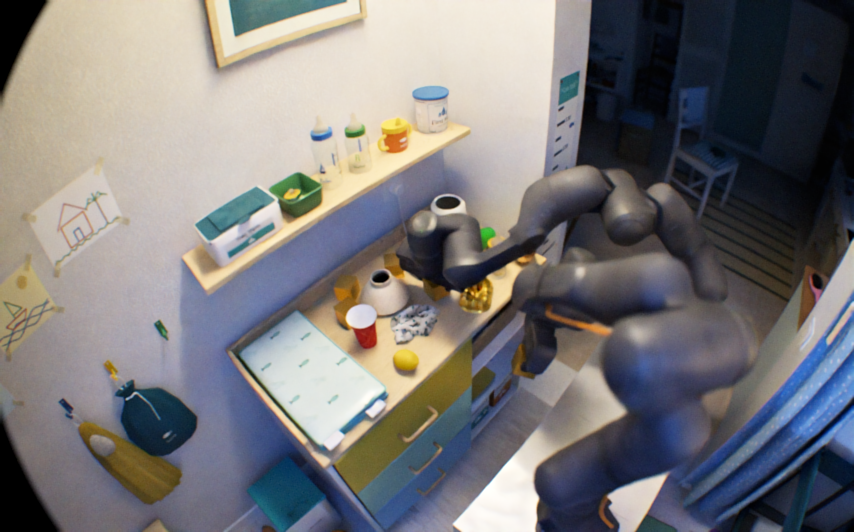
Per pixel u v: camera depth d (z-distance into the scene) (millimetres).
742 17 3096
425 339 1190
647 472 477
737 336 427
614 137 3995
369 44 1063
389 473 1211
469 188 1535
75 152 578
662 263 507
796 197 3280
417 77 1259
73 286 666
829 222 2491
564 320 698
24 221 516
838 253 1743
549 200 928
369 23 1027
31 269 557
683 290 495
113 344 797
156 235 818
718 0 3130
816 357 842
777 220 2989
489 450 1804
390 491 1286
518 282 833
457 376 1267
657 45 4400
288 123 991
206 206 903
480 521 899
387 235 1441
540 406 1960
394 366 1124
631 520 860
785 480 1038
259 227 894
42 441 632
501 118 1269
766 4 2811
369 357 1146
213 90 790
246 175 961
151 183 761
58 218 590
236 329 1121
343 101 1093
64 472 701
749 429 1121
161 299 886
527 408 1957
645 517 1479
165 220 825
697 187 3333
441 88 1234
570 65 1131
